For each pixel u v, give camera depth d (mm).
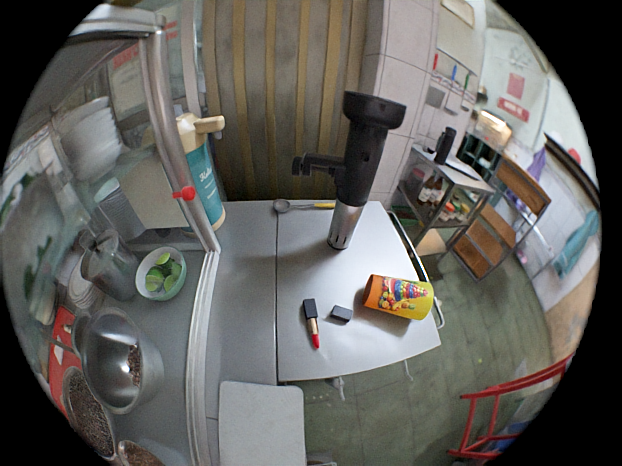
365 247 431
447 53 423
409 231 1209
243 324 293
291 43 555
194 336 241
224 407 176
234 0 301
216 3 295
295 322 303
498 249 947
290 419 173
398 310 273
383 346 267
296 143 980
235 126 871
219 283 347
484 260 1097
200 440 110
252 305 321
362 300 335
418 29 322
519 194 555
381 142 228
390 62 495
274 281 360
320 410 561
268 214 500
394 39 400
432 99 702
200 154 314
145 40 69
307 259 402
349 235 384
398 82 566
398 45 420
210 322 288
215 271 359
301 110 832
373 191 1063
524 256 1037
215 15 354
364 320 305
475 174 721
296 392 208
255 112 827
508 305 794
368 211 529
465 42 320
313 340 269
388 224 493
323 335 287
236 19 400
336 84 737
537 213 428
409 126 738
